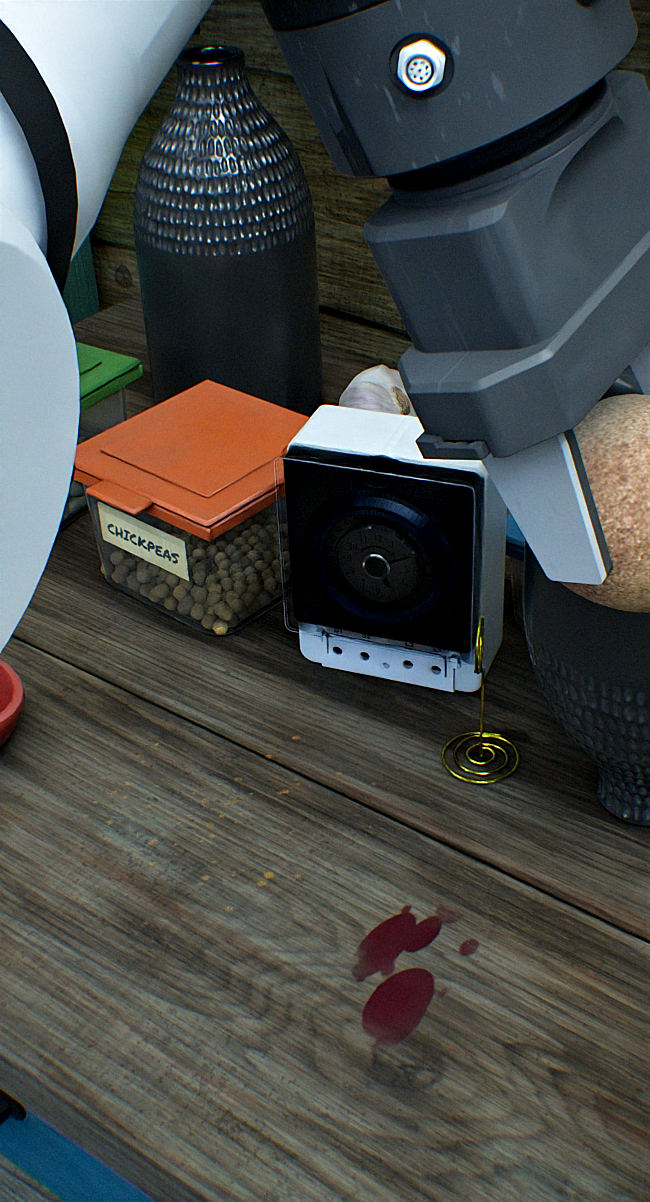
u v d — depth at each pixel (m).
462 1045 0.582
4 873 0.673
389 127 0.360
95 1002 0.608
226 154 0.920
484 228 0.367
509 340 0.386
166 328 0.984
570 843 0.674
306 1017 0.597
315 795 0.708
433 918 0.637
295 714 0.761
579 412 0.390
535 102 0.352
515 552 0.773
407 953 0.623
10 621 0.210
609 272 0.398
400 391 0.974
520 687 0.772
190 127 0.925
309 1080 0.571
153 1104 0.565
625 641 0.575
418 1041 0.584
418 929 0.632
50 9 0.241
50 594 0.865
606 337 0.395
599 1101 0.557
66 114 0.243
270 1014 0.599
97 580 0.876
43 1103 0.590
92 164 0.253
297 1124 0.554
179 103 0.931
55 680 0.794
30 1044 0.591
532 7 0.342
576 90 0.355
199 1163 0.542
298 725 0.754
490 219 0.366
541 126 0.372
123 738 0.750
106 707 0.772
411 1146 0.545
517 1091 0.563
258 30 1.072
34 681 0.794
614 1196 0.524
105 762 0.735
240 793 0.712
